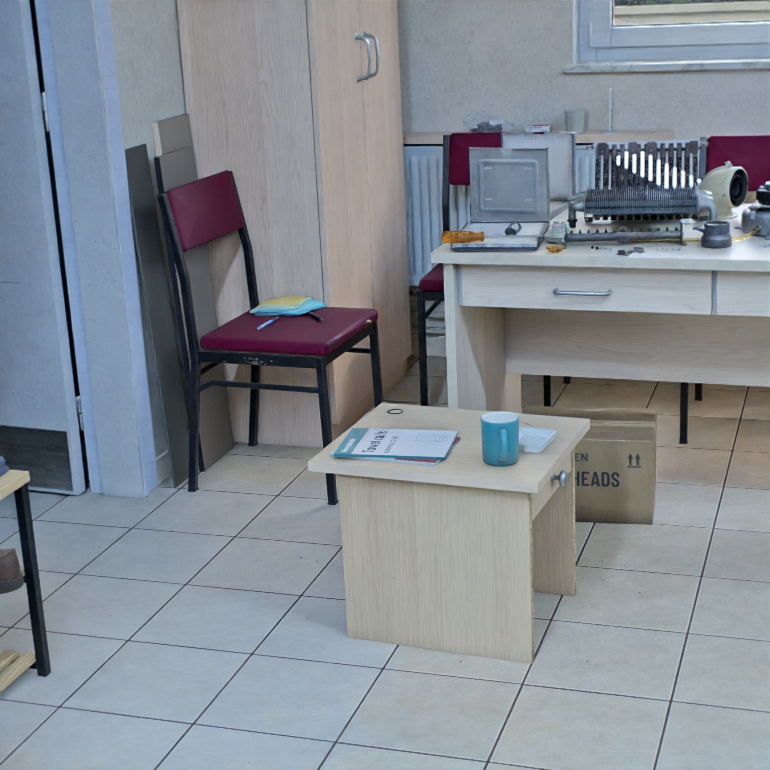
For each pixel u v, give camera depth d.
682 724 2.747
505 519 2.928
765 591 3.286
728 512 3.745
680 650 3.032
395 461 2.997
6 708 2.928
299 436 4.400
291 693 2.931
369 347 4.615
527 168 3.714
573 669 2.973
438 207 5.027
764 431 4.343
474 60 4.950
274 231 4.225
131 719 2.861
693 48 4.829
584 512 3.715
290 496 4.004
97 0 3.670
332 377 4.308
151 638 3.199
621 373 3.900
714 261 3.220
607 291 3.350
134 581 3.499
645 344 3.855
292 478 4.139
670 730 2.728
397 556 3.051
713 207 3.435
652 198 3.485
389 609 3.097
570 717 2.791
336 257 4.276
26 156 3.798
